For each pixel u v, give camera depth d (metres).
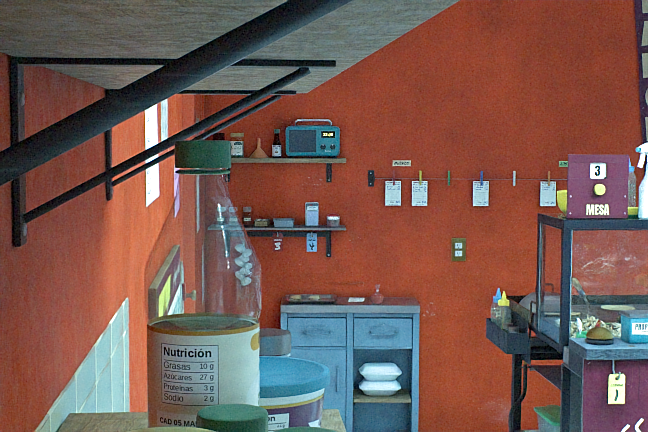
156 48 0.712
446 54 5.316
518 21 5.304
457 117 5.339
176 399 0.705
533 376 5.435
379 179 5.361
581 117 5.340
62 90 1.041
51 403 0.977
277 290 5.401
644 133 5.334
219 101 5.331
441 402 5.444
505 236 5.383
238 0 0.455
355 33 0.601
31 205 0.884
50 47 0.707
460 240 5.379
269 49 0.716
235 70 0.954
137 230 1.806
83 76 1.064
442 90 5.329
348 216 5.374
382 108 5.335
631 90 5.330
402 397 5.245
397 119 5.339
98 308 1.304
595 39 5.311
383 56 5.316
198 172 0.711
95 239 1.278
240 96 5.329
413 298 5.371
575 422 3.551
